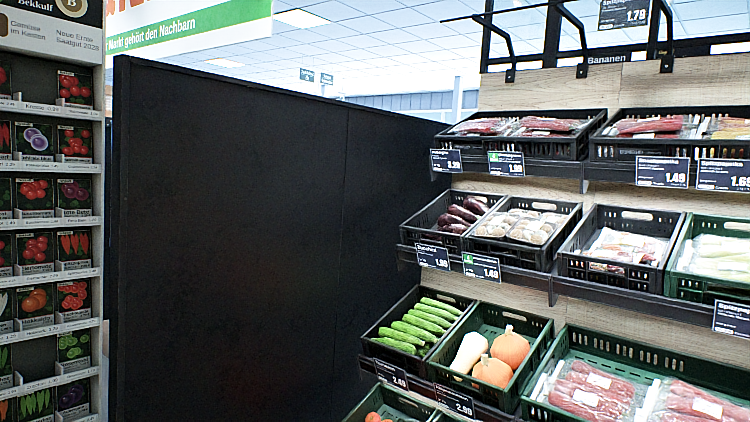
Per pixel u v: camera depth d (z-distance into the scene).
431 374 1.648
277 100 1.613
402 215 2.244
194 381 1.491
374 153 2.036
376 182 2.068
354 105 1.898
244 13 1.804
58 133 1.245
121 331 1.294
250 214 1.581
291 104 1.661
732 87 1.726
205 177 1.440
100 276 1.312
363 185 2.004
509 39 2.198
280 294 1.721
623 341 1.563
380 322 1.903
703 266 1.365
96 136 1.298
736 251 1.387
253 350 1.656
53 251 1.266
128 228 1.283
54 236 1.272
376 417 1.866
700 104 1.789
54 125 1.244
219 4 1.909
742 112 1.669
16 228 1.152
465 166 2.003
